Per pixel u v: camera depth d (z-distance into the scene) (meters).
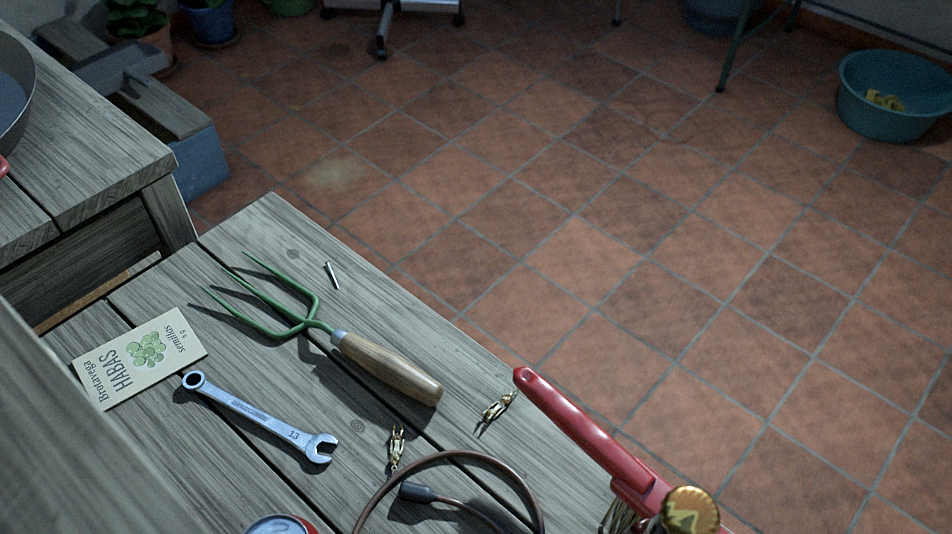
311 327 0.739
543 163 2.209
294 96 2.423
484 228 2.029
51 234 0.736
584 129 2.317
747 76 2.511
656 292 1.882
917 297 1.875
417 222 2.043
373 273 0.797
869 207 2.091
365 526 0.615
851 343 1.780
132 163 0.780
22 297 0.753
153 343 0.732
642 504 0.566
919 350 1.768
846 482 1.546
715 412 1.654
